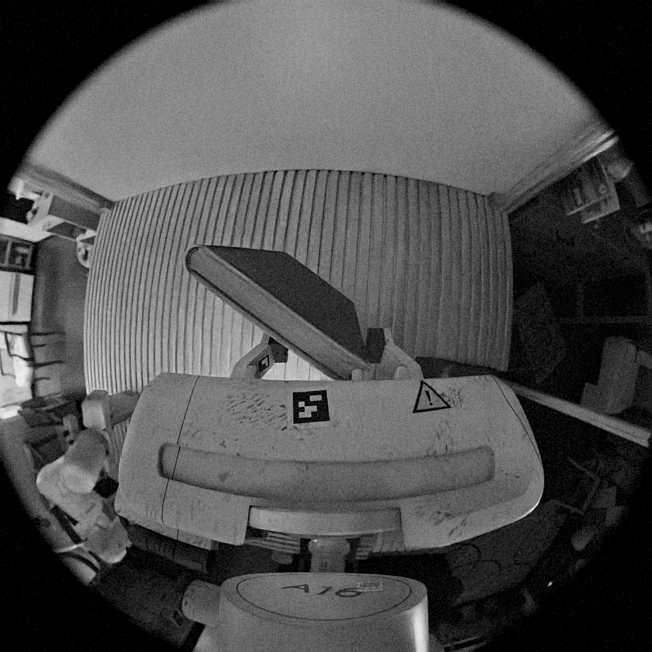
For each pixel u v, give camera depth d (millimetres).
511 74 140
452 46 136
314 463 79
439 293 535
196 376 104
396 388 100
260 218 544
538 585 929
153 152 385
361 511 55
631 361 695
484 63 144
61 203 600
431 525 51
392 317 544
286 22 131
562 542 1040
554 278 894
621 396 741
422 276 525
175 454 76
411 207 522
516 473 62
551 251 635
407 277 536
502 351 523
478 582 1206
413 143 385
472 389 97
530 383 1173
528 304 862
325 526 50
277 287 141
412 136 364
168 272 564
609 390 794
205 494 64
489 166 384
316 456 78
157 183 531
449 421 86
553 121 181
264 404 94
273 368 557
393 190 523
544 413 1167
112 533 303
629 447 759
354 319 223
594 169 241
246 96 277
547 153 262
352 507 64
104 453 282
